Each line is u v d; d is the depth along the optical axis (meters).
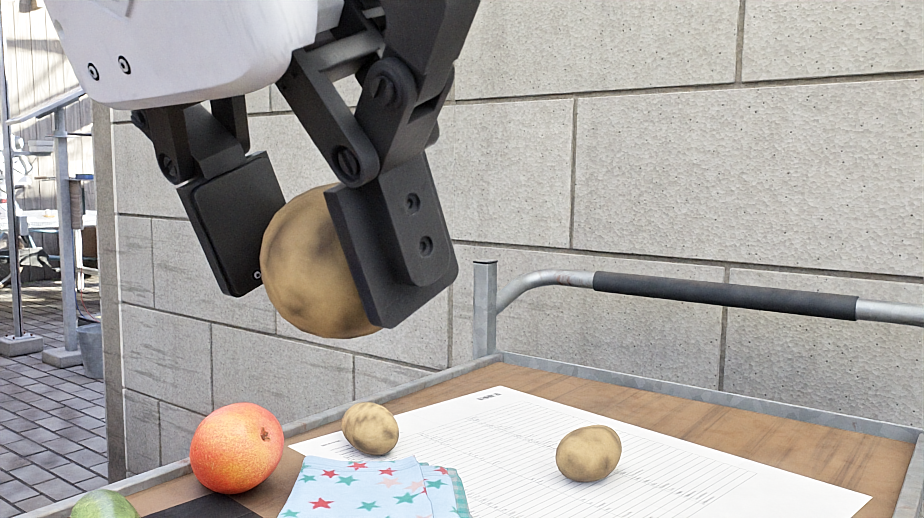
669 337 1.091
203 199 0.222
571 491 0.599
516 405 0.820
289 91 0.168
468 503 0.575
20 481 2.620
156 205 1.895
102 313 2.116
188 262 1.829
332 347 1.547
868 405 0.935
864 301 0.850
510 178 1.235
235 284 0.233
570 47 1.146
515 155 1.225
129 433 2.082
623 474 0.635
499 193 1.251
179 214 1.835
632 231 1.109
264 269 0.203
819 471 0.647
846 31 0.915
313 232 0.193
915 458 0.657
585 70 1.134
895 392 0.916
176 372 1.906
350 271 0.185
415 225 0.182
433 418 0.773
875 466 0.660
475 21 1.249
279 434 0.586
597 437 0.606
